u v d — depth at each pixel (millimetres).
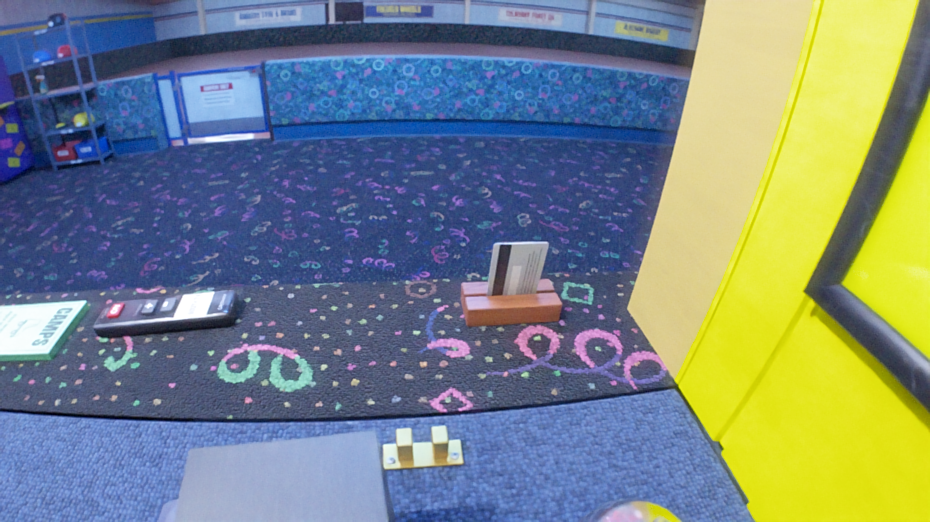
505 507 277
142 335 396
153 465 276
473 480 294
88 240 2562
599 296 494
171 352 380
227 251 2495
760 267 272
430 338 423
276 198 3176
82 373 342
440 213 3025
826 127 205
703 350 340
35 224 2764
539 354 409
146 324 389
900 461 159
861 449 184
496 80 4447
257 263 2395
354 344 410
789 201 242
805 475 223
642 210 3272
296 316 440
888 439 168
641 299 444
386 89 4354
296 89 4204
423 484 290
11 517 213
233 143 4467
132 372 352
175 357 375
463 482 293
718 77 295
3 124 3410
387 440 320
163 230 2706
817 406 219
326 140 4511
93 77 3641
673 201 377
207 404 333
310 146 4322
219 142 4519
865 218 174
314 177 3557
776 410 254
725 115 294
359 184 3437
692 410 435
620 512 232
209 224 2792
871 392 182
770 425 259
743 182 284
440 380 377
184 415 320
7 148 3512
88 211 2966
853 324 182
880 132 158
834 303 194
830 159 206
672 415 346
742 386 290
